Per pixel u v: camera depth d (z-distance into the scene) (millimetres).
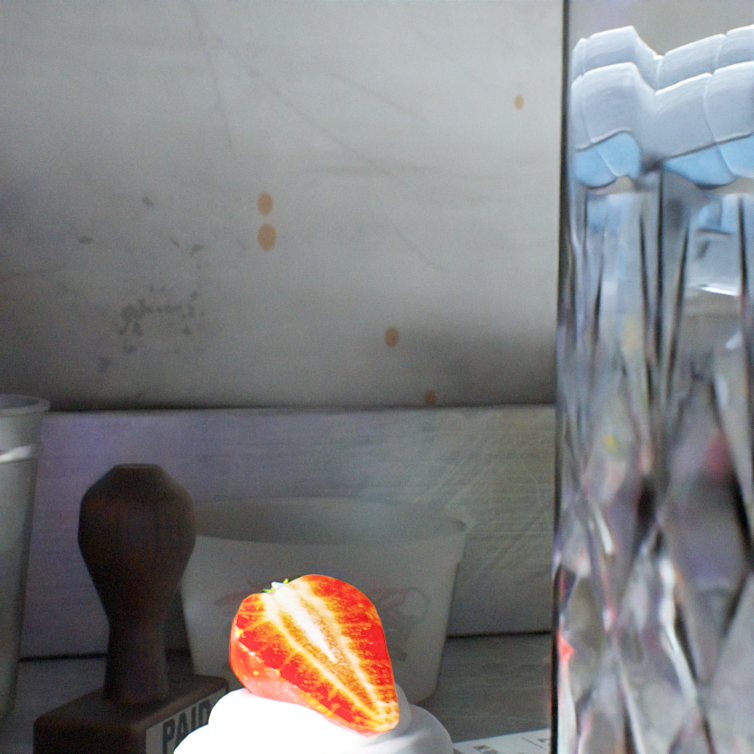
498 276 696
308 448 665
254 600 345
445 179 688
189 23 657
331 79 673
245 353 671
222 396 669
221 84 661
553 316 703
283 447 662
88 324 654
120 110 652
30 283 647
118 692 516
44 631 643
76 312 652
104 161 652
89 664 637
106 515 507
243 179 666
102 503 508
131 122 653
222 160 663
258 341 672
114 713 504
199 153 661
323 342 679
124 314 657
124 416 646
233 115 663
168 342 662
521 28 692
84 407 655
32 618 641
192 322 664
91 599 647
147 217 657
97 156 651
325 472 667
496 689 610
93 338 655
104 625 648
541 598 695
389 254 683
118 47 650
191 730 522
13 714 571
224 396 669
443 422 679
